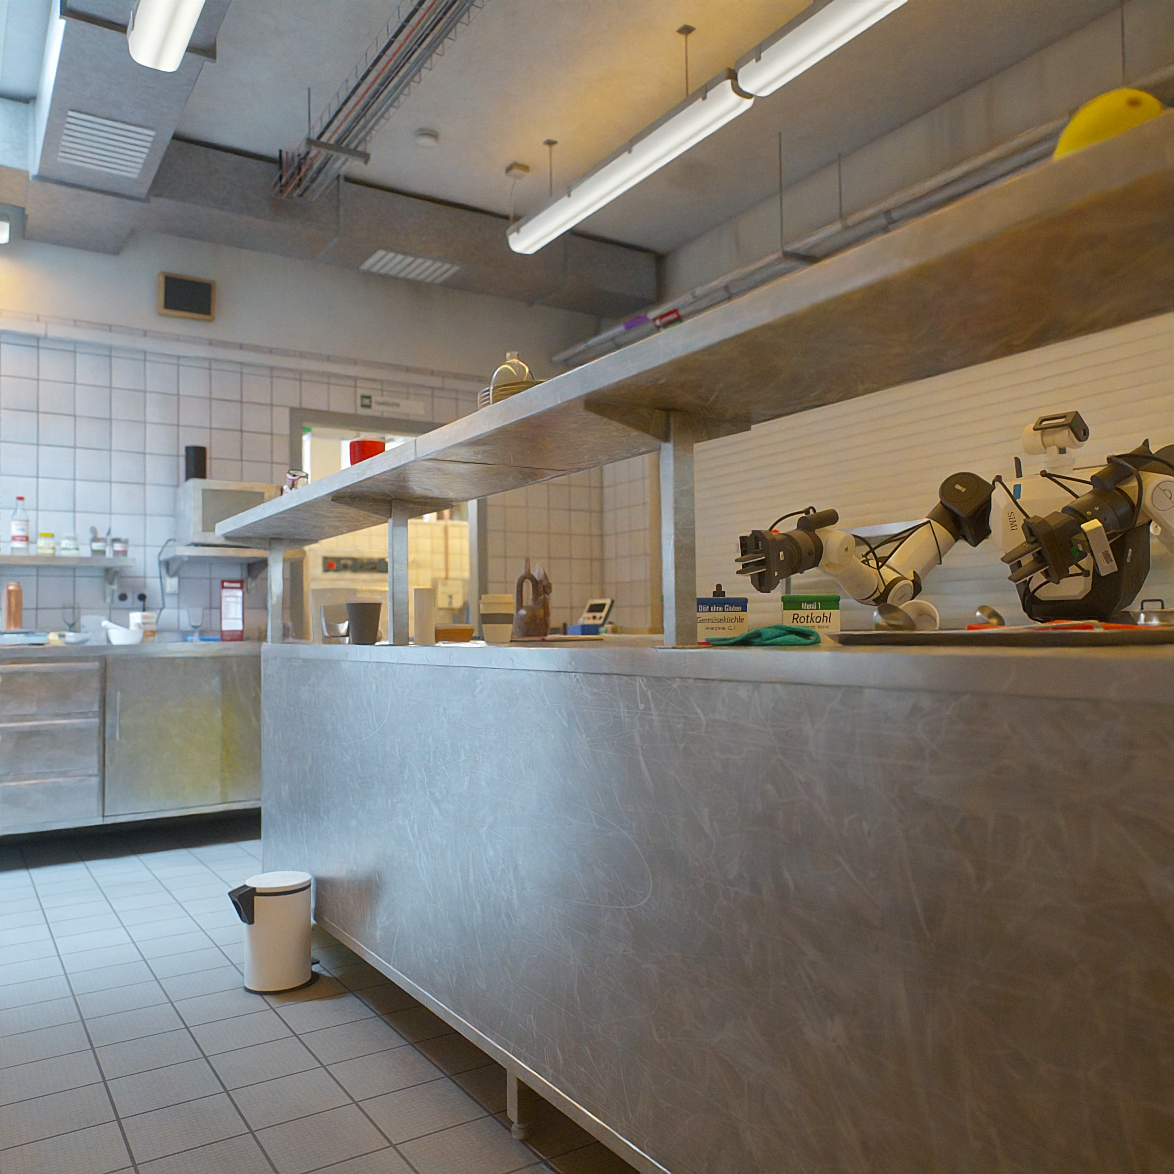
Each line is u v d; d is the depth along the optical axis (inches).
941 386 169.31
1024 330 42.31
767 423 205.30
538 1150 70.84
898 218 160.56
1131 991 33.56
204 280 197.20
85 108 139.01
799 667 46.37
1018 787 37.07
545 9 138.54
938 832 40.02
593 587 247.62
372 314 219.73
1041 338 43.55
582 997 62.16
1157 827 32.87
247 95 159.46
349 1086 81.30
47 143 148.68
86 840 181.86
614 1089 59.11
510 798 70.35
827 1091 44.93
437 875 80.64
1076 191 29.45
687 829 53.52
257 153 178.48
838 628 66.10
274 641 125.54
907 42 147.95
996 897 37.81
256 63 150.67
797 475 197.66
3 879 153.77
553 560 241.76
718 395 53.05
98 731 165.28
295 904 103.70
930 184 150.12
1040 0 138.92
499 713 71.89
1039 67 151.04
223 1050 88.84
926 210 159.84
